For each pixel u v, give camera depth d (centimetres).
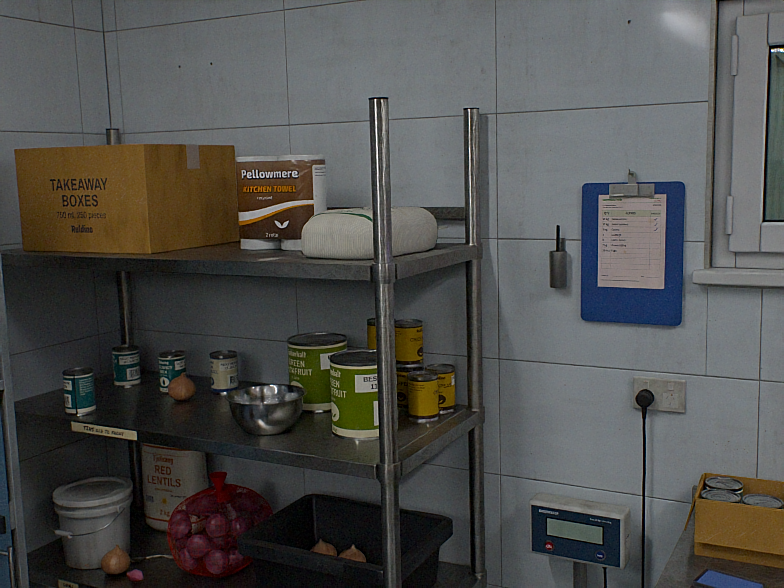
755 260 193.9
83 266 213.7
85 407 226.5
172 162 219.1
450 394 218.7
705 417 201.0
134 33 263.1
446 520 221.8
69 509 234.4
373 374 196.9
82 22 261.5
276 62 241.5
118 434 215.8
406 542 226.9
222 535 225.9
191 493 254.1
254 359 259.0
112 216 216.8
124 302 272.3
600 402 212.0
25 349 248.6
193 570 227.2
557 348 215.1
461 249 206.1
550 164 209.7
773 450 195.2
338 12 230.6
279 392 217.1
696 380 200.8
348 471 185.8
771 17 184.1
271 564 213.1
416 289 230.9
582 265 208.2
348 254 186.5
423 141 224.2
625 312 204.8
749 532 174.7
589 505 208.1
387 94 227.2
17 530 193.0
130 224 214.7
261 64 243.8
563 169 208.4
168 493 255.8
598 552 205.3
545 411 218.8
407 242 194.4
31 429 251.6
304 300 247.9
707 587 164.7
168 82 259.8
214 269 195.1
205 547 224.6
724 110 192.7
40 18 248.5
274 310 253.2
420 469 237.8
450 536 219.6
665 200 197.6
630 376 207.7
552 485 220.7
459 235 223.1
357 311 240.3
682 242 197.1
